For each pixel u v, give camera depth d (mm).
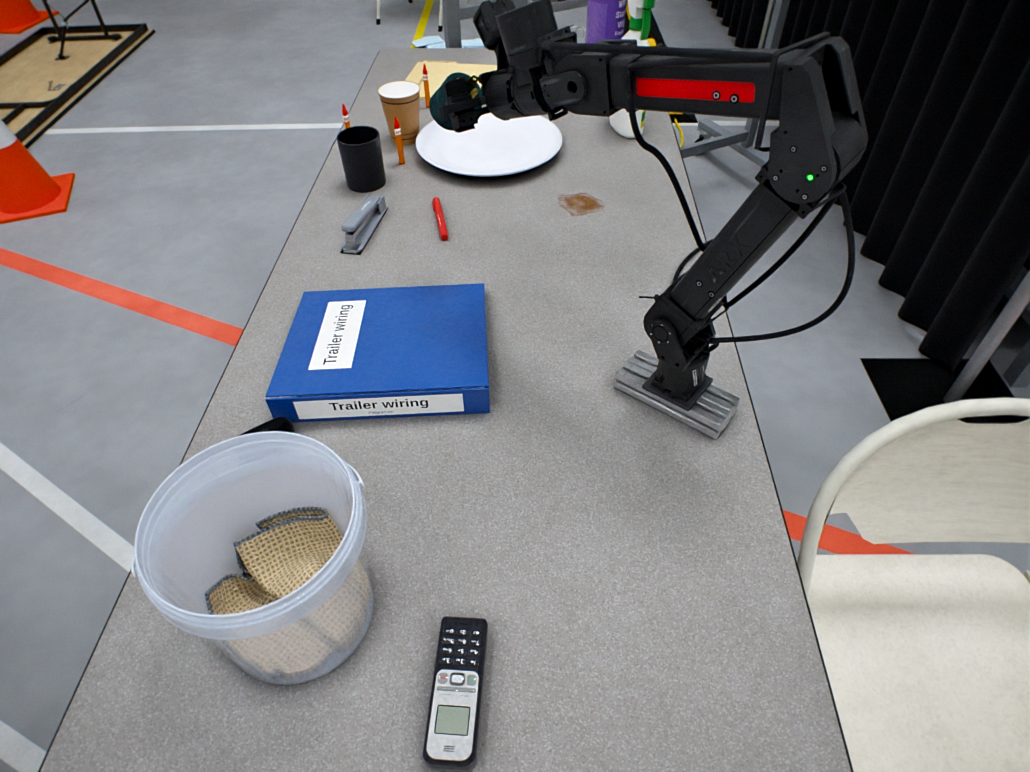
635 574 731
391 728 625
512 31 699
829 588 1029
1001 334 1667
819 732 615
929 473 891
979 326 1795
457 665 642
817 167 557
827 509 875
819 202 588
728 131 2766
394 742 617
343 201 1280
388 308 1016
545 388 928
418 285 1094
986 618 991
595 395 917
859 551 1562
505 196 1282
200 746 615
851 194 2493
